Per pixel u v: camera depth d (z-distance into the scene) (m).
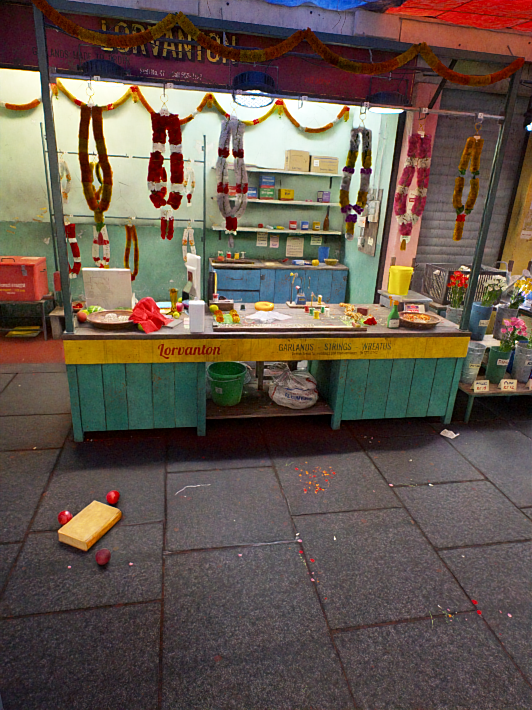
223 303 3.279
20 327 4.863
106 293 3.092
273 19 2.988
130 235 4.700
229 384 3.097
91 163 4.403
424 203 2.708
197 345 2.795
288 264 4.991
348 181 2.582
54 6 2.123
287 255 5.312
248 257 5.238
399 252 4.072
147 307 2.835
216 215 5.014
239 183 2.493
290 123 4.827
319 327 2.942
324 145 4.966
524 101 3.975
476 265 2.984
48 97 2.241
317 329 2.941
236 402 3.201
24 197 4.613
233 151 2.431
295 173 4.789
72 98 4.350
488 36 3.260
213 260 4.829
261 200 4.819
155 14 2.204
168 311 3.195
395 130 3.995
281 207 5.111
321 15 3.030
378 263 4.280
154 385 2.859
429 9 2.953
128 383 2.823
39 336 4.753
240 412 3.109
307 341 2.921
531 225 4.216
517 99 3.956
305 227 5.076
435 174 4.059
